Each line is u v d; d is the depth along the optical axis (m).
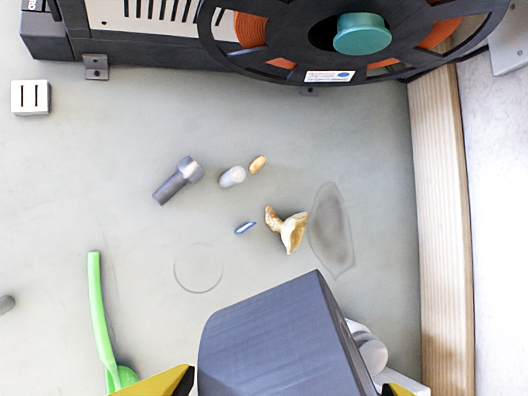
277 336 0.120
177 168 0.461
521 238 0.429
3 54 0.414
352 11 0.218
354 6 0.213
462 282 0.491
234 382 0.112
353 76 0.321
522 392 0.417
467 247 0.496
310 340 0.113
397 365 0.548
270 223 0.488
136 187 0.453
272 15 0.222
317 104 0.543
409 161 0.587
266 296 0.146
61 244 0.419
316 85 0.341
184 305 0.458
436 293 0.538
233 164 0.495
